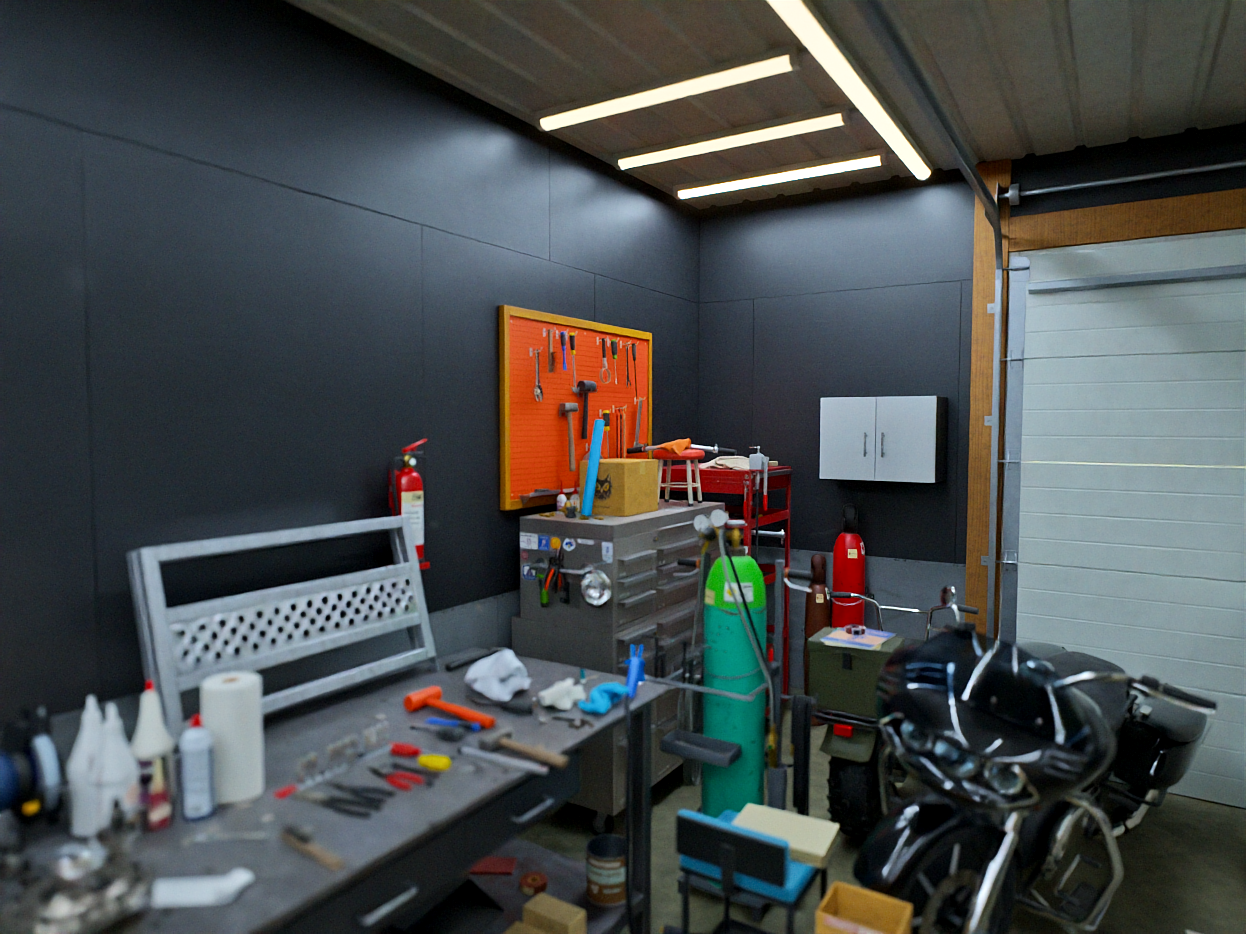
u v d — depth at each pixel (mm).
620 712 2476
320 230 2753
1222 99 3407
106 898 1276
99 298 2167
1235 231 3678
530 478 3734
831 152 4081
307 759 1969
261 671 2611
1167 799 3806
